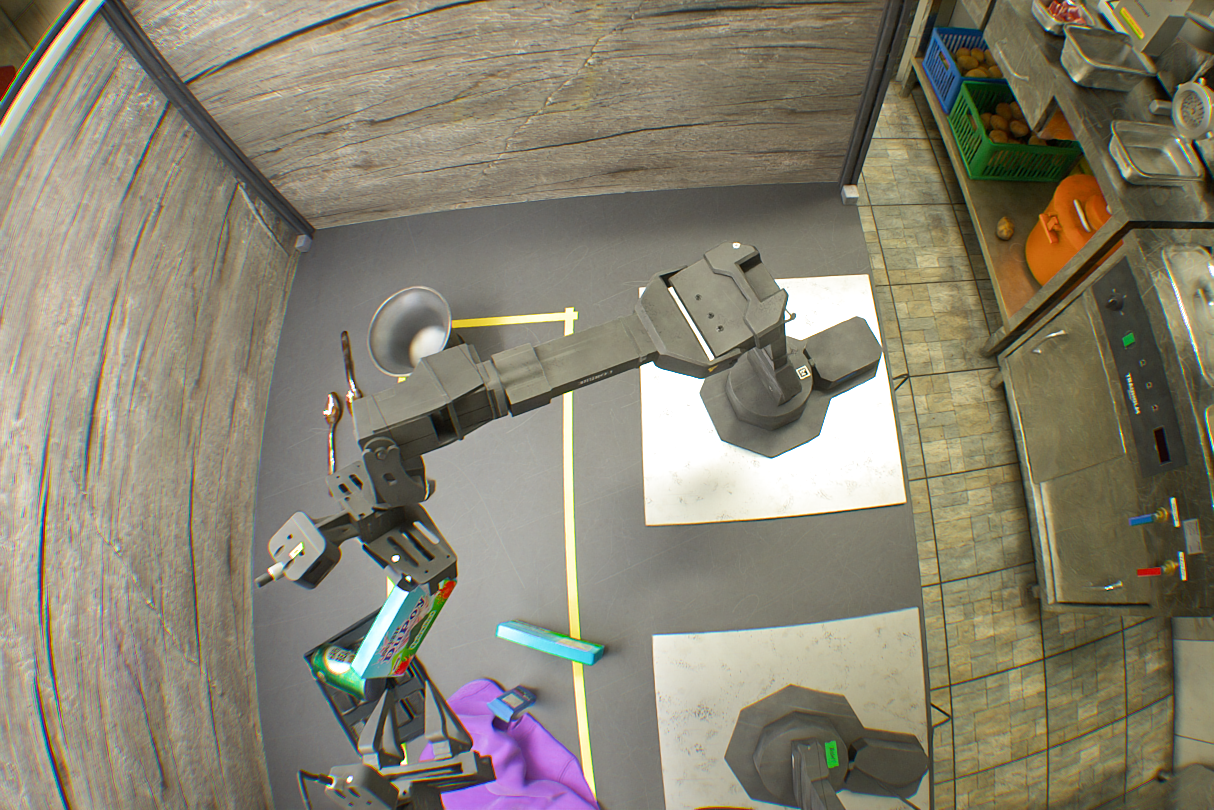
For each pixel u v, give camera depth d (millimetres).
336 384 928
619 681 735
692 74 830
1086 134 1065
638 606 786
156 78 564
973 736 1282
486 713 690
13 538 261
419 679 698
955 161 1858
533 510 846
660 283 507
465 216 1079
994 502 1595
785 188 1099
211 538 679
